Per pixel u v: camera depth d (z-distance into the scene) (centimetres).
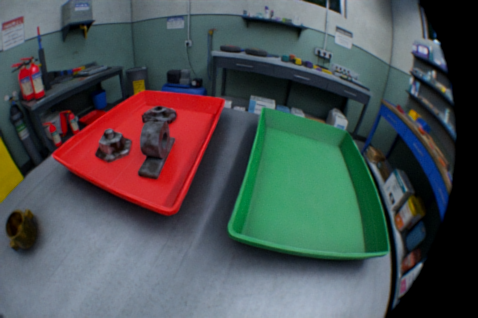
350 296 5.9
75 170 20.6
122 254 15.4
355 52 127.2
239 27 185.4
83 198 21.5
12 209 15.3
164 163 28.0
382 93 125.7
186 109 46.8
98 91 208.6
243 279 13.1
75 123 147.2
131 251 15.9
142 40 246.2
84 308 8.0
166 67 259.2
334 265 11.3
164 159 28.1
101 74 155.8
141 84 248.1
